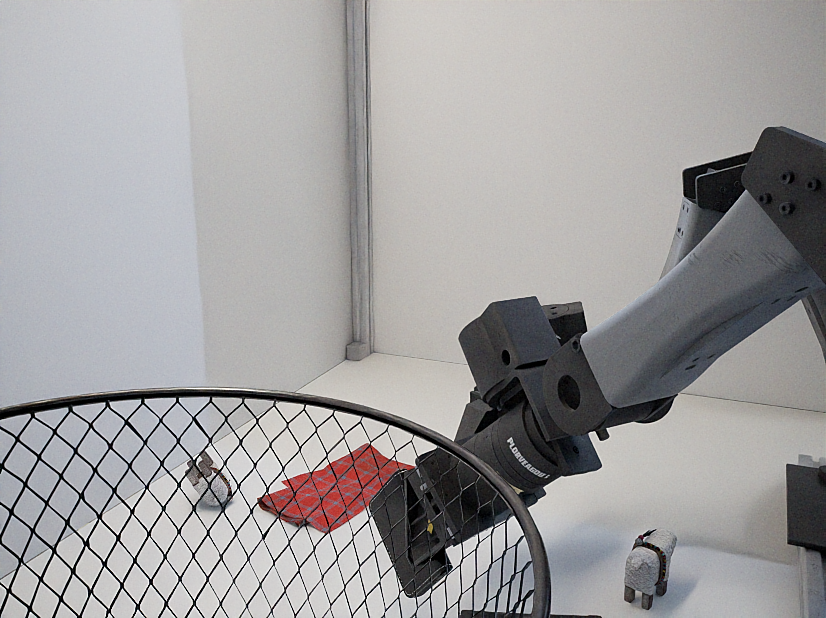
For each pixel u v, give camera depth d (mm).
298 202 1317
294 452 1143
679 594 826
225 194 1137
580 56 1296
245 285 1204
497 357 630
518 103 1351
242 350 1214
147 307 1014
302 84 1291
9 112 803
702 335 452
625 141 1301
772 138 374
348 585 840
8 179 810
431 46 1384
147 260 1006
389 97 1434
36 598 819
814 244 362
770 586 839
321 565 875
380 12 1403
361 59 1405
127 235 970
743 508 993
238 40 1128
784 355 1287
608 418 537
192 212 1075
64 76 860
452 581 847
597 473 1082
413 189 1458
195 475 979
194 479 975
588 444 616
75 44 869
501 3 1323
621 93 1286
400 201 1474
